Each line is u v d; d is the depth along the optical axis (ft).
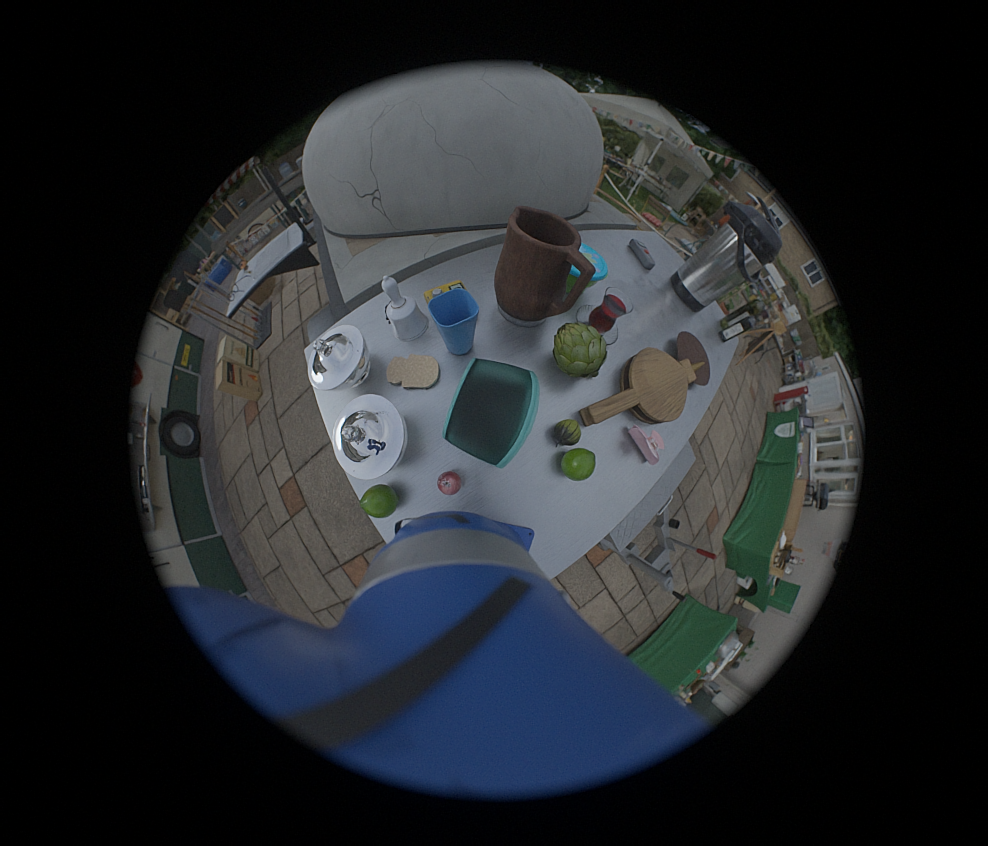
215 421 3.387
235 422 3.578
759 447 5.485
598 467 1.041
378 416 0.749
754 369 6.328
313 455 3.881
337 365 0.753
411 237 1.178
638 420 1.104
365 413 0.733
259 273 1.282
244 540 3.086
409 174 0.632
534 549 0.956
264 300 4.173
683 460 2.157
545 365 1.089
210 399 3.409
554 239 0.702
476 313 0.742
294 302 4.320
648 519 2.003
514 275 0.746
